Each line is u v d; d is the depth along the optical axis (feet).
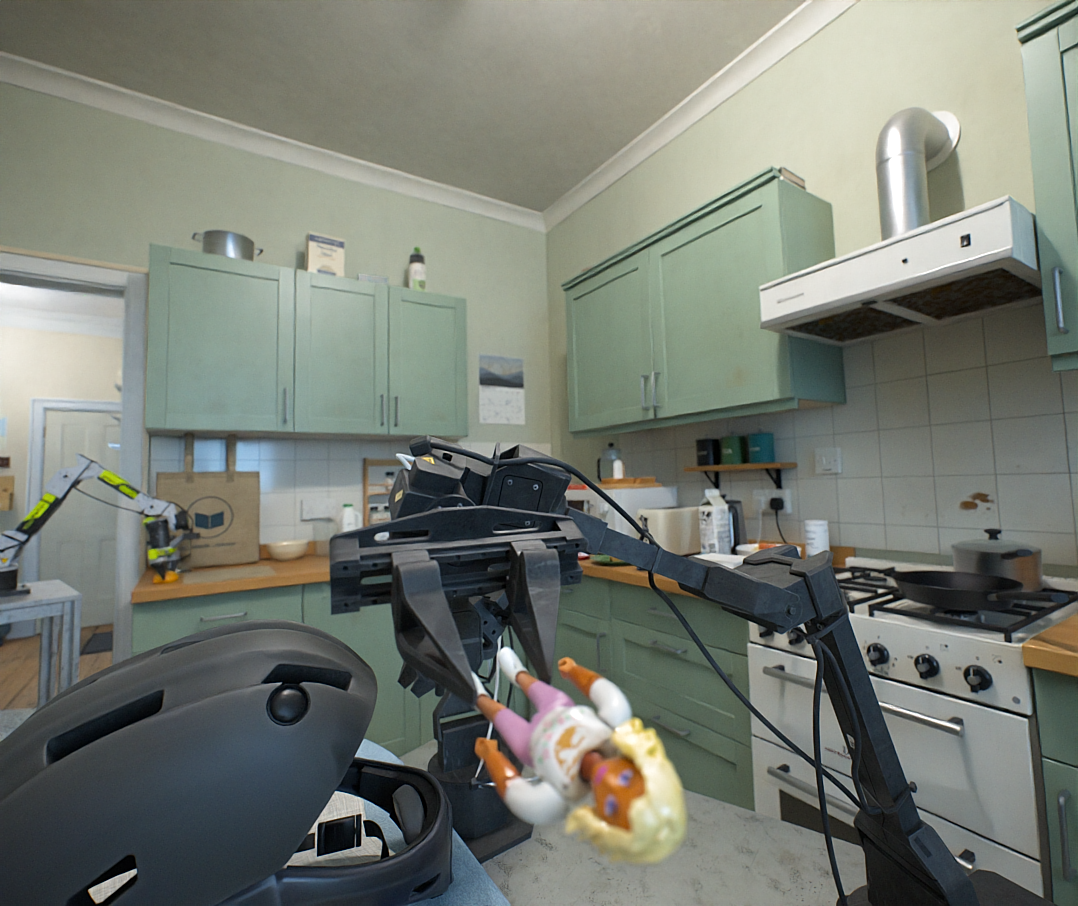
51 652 6.141
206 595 5.988
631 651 6.097
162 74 7.058
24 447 15.786
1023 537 4.661
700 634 5.234
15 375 15.798
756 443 6.536
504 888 2.185
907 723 3.632
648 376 7.142
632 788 0.515
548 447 10.934
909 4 5.525
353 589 0.980
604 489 7.428
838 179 6.105
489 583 1.069
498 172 9.497
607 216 9.610
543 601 0.911
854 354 5.904
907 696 3.635
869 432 5.757
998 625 3.664
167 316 6.684
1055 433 4.500
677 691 5.502
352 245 9.067
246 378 7.140
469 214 10.352
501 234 10.719
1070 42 3.699
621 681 6.189
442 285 9.931
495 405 10.331
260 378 7.233
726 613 4.982
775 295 5.063
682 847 2.396
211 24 6.314
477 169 9.385
